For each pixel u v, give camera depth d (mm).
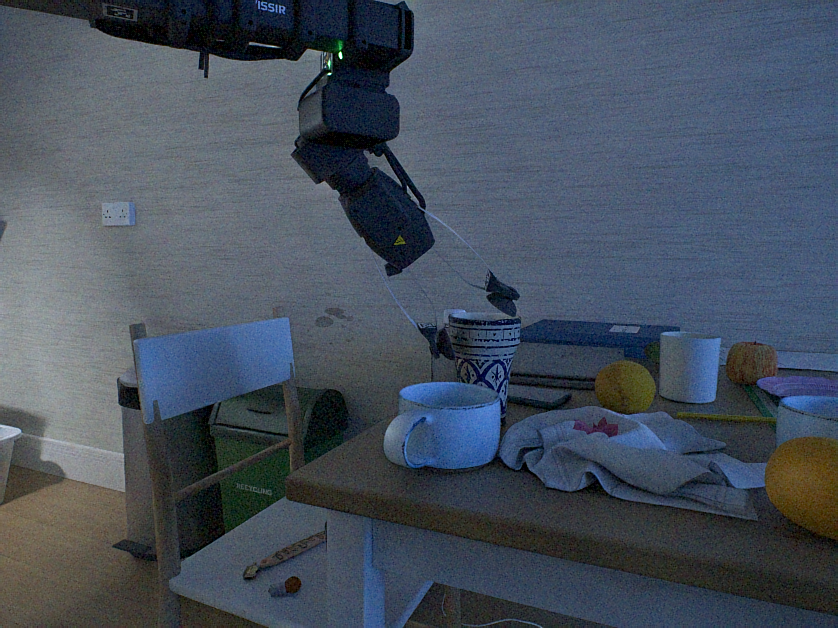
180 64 1925
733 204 1317
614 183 1415
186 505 1713
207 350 938
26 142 2273
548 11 1440
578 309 1477
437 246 1616
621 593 443
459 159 1567
